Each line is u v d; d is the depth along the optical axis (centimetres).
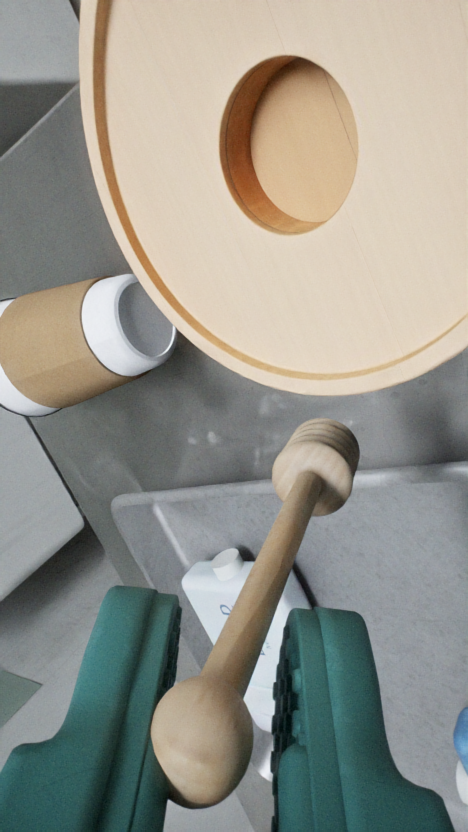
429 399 22.2
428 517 24.8
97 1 10.1
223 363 12.4
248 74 9.6
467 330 9.0
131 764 6.0
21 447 119.0
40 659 114.2
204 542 35.8
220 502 32.9
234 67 9.5
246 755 6.3
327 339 10.9
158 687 6.9
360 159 9.1
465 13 7.6
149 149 11.3
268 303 11.3
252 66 9.4
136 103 10.9
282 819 5.9
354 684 7.1
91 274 30.1
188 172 11.0
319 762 6.3
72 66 122.5
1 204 31.6
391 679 31.4
